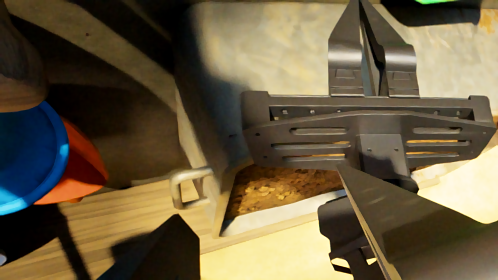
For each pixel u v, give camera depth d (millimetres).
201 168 384
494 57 476
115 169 536
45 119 291
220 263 700
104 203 593
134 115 425
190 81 324
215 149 341
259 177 439
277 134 212
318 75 348
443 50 432
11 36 151
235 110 309
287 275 762
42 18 259
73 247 567
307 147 231
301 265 779
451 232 71
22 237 535
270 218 636
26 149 271
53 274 550
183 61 318
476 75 455
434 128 263
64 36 282
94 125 413
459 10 453
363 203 87
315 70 347
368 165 223
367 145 226
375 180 95
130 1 277
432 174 824
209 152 369
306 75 341
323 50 353
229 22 310
